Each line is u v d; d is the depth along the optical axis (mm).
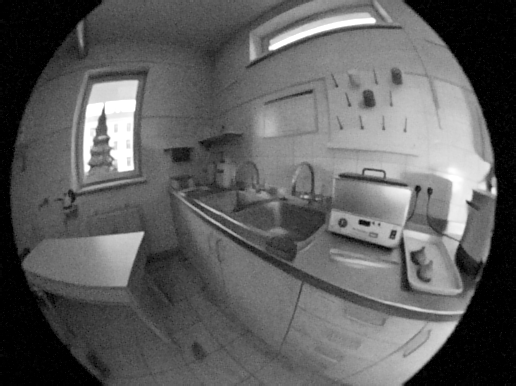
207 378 353
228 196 1285
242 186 1482
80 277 250
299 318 402
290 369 435
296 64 812
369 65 462
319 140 857
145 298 923
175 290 1125
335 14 468
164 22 652
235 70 1296
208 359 510
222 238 701
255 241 504
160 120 1366
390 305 161
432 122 292
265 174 1256
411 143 429
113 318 542
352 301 238
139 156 1423
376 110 535
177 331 692
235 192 1312
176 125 1514
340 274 305
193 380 311
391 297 176
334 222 498
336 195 483
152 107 1257
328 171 853
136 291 401
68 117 518
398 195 313
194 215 962
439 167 316
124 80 994
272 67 967
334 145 717
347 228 460
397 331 129
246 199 1236
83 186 937
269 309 524
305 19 683
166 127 1436
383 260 296
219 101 1598
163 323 727
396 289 189
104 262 411
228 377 385
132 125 1271
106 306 616
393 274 239
